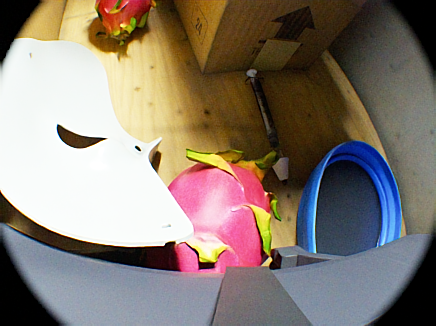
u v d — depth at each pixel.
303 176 0.201
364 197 0.212
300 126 0.222
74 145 0.154
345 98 0.269
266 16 0.148
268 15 0.147
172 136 0.180
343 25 0.171
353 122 0.256
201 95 0.201
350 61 0.287
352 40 0.264
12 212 0.113
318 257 0.077
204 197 0.097
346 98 0.270
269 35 0.175
